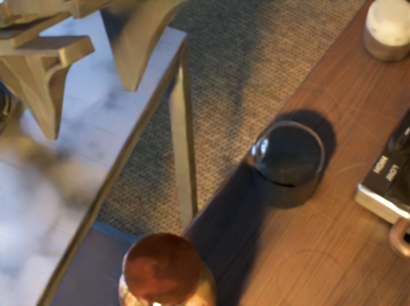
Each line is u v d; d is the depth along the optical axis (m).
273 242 0.771
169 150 1.841
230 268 0.758
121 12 0.494
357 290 0.741
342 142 0.829
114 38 0.513
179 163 1.137
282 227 0.779
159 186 1.792
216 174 1.805
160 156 1.833
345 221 0.781
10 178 0.789
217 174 1.805
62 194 0.779
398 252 0.723
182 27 2.035
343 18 2.042
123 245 1.448
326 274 0.751
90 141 0.810
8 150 0.807
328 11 2.055
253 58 1.976
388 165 0.764
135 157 1.833
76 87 0.847
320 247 0.767
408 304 0.731
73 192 0.779
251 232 0.777
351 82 0.870
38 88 0.457
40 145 0.809
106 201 1.775
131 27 0.494
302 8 2.062
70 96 0.841
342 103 0.855
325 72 0.878
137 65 0.508
